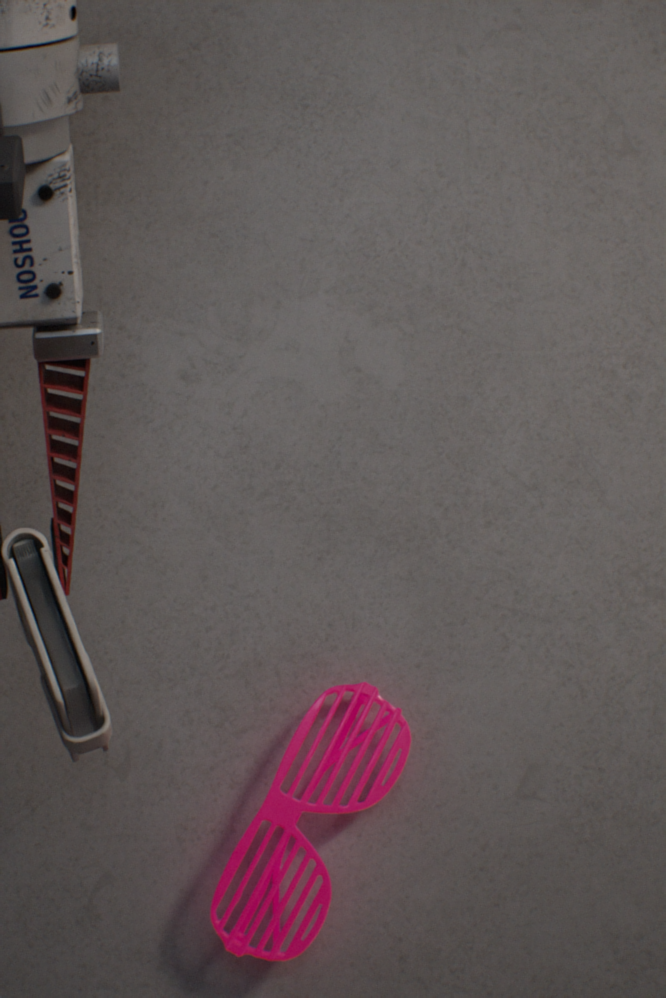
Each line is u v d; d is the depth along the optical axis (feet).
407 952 2.499
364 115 2.616
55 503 2.064
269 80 2.620
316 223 2.599
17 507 2.557
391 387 2.576
